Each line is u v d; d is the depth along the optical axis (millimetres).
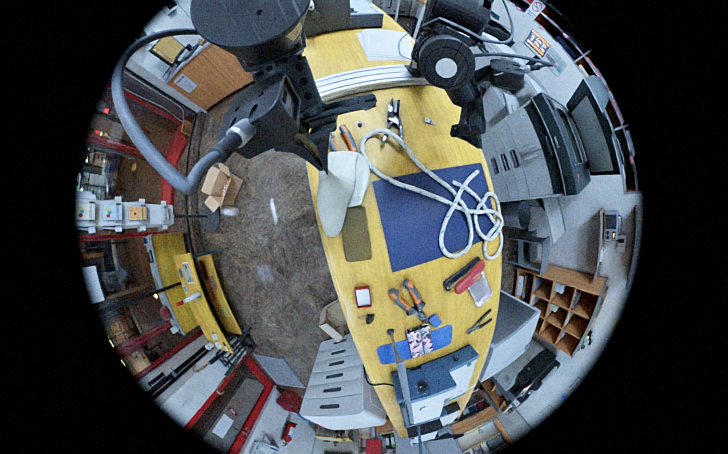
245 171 1285
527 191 712
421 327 339
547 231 881
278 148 135
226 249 1256
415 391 230
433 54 87
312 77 103
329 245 361
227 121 56
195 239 1158
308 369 1191
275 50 51
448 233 357
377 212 363
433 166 367
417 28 1098
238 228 1264
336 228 323
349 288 357
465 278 309
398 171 367
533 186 648
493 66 87
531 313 416
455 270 356
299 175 1279
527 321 390
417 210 360
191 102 979
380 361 342
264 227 1263
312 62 386
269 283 1242
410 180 363
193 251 1136
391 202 361
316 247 1254
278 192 1274
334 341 1150
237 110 57
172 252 880
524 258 1090
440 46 76
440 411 192
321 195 235
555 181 452
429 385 237
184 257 796
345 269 359
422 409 190
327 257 360
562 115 324
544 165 515
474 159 368
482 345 340
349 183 288
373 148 370
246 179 1282
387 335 349
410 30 1374
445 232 357
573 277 425
